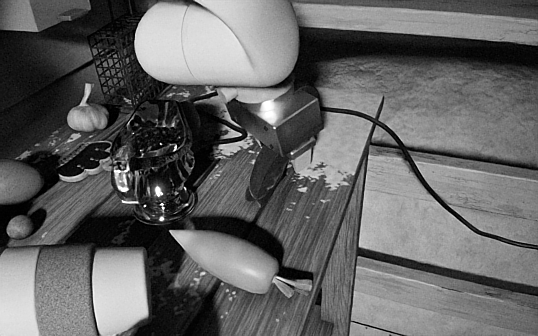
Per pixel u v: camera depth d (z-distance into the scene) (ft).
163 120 1.603
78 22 2.305
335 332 3.386
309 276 1.360
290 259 1.420
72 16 1.643
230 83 1.202
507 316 3.129
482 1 2.151
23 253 1.091
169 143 1.688
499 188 2.602
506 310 3.101
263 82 1.154
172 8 1.187
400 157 2.744
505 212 2.675
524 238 3.420
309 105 1.562
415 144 3.774
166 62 1.210
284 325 1.222
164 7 1.203
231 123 2.184
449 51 4.102
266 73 1.111
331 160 1.875
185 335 1.226
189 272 1.395
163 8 1.201
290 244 1.475
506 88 3.616
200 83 1.255
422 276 3.289
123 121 2.252
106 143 2.017
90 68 2.464
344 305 3.172
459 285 3.205
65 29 2.232
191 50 1.154
